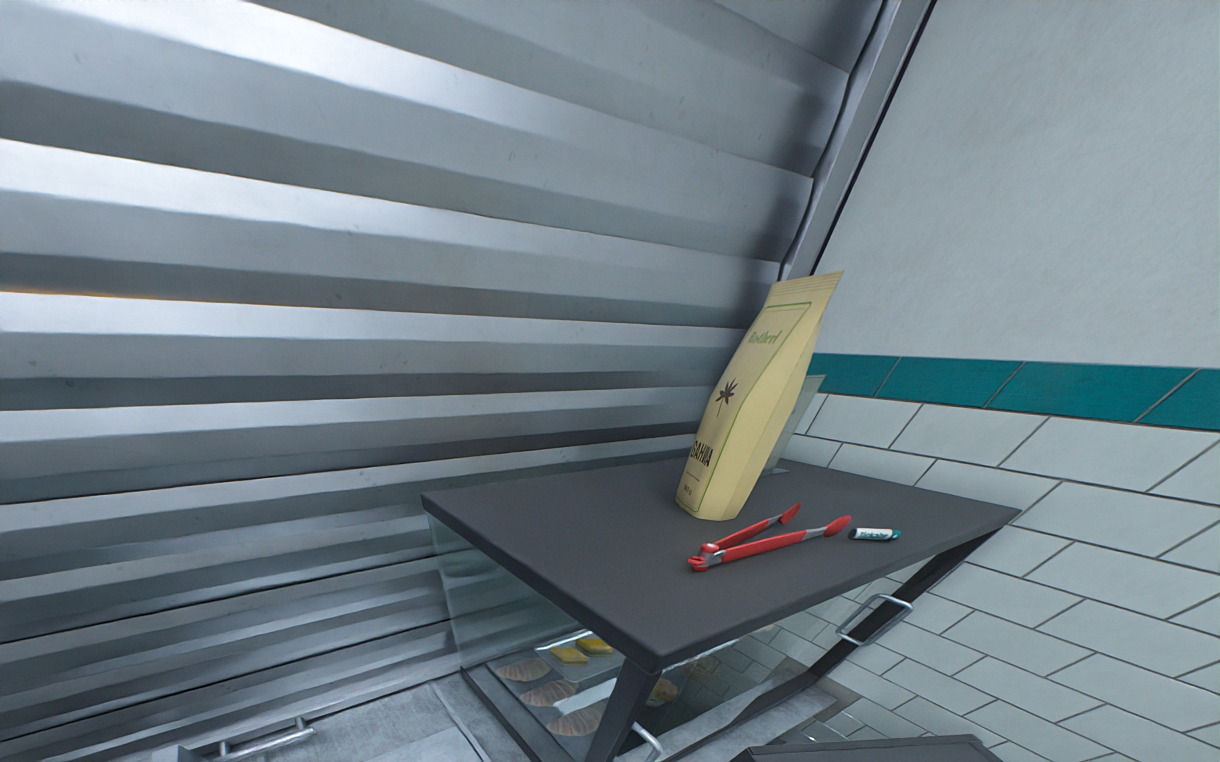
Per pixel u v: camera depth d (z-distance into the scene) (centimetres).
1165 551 46.7
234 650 63.0
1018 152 42.6
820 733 97.6
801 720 84.6
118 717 61.3
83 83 26.8
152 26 26.5
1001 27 40.3
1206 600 46.1
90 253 31.7
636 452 73.6
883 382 59.5
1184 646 48.6
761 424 38.2
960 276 49.4
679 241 52.1
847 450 66.7
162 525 46.4
